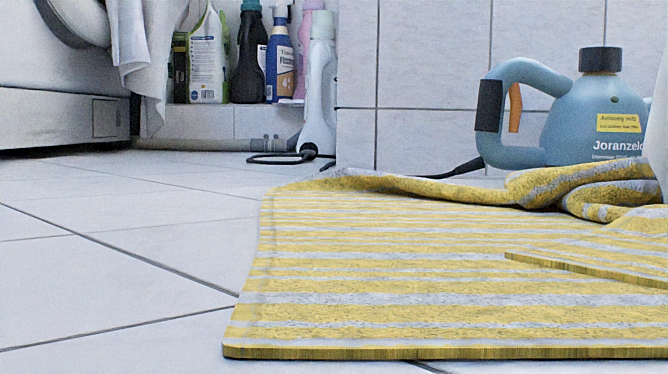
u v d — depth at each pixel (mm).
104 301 275
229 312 262
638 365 210
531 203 540
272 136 1572
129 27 1251
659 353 214
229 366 205
